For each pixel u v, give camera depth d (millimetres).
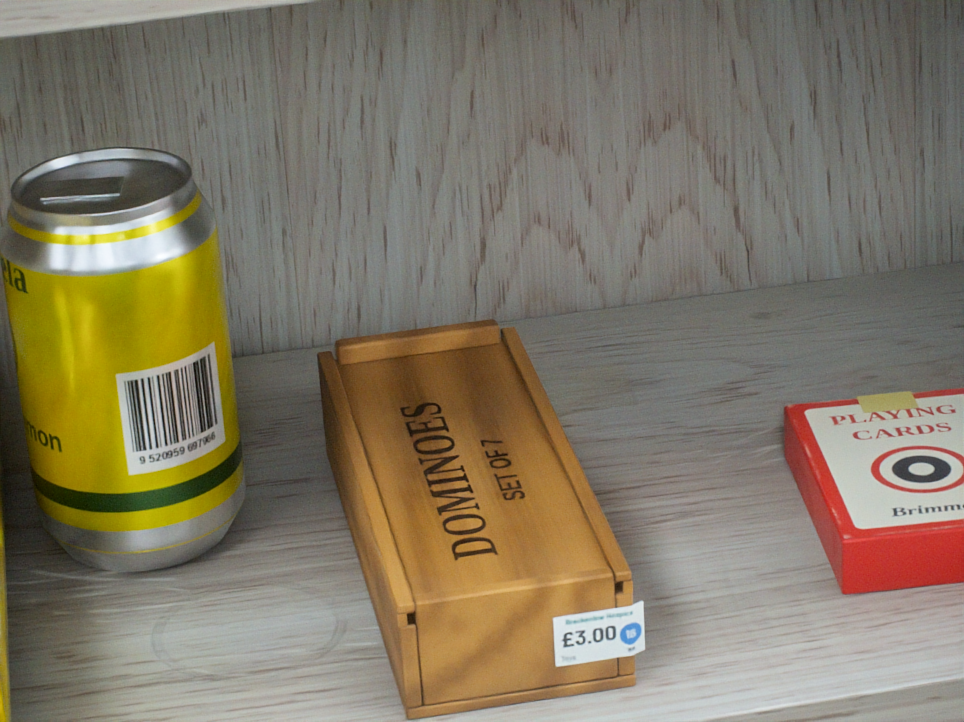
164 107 982
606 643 800
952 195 1051
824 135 1032
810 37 1015
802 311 1030
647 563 872
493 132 1008
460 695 799
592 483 921
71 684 828
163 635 850
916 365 984
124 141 985
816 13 1011
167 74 977
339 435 891
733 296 1045
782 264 1050
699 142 1024
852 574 843
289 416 978
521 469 858
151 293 840
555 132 1012
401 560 812
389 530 822
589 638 798
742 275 1049
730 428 950
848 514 852
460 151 1009
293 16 977
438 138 1005
